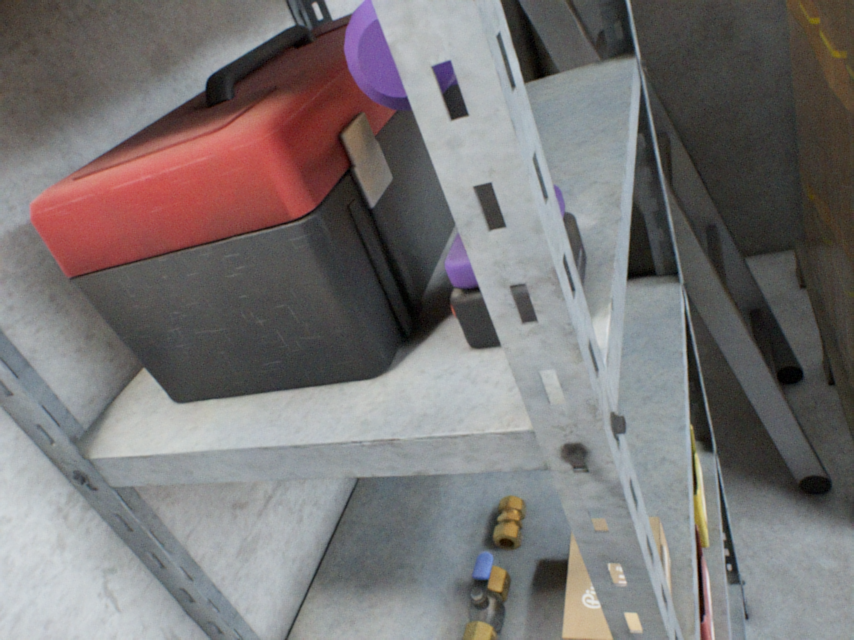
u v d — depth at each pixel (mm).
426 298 509
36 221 431
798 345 1988
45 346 523
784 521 1551
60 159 557
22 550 486
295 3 914
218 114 419
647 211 968
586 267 460
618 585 404
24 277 515
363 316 418
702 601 954
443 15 236
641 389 835
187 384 495
